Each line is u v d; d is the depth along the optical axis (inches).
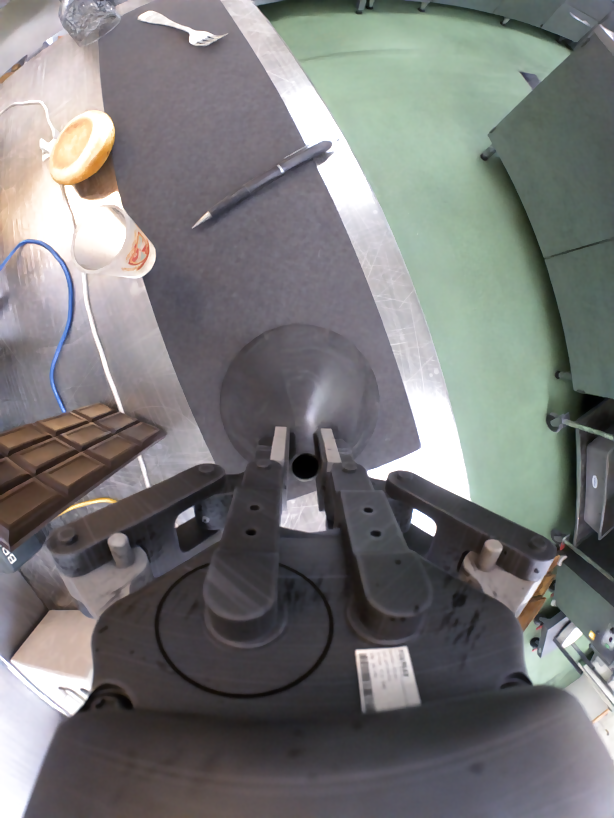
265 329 8.83
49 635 8.23
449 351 45.15
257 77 7.38
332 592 2.03
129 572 2.18
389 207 41.51
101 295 8.54
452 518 2.92
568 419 42.44
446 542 2.98
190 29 6.32
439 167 40.53
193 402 9.05
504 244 42.84
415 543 3.54
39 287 8.31
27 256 8.06
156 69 6.97
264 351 8.20
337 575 2.21
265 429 7.11
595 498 38.96
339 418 7.19
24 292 8.28
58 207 7.87
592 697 57.78
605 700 42.36
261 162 8.03
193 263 8.44
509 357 45.73
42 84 6.38
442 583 2.06
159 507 2.80
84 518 2.37
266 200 8.25
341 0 32.07
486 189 41.25
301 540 2.63
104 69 6.65
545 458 49.07
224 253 8.44
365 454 9.51
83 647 7.64
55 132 6.70
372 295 8.81
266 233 8.41
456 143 39.75
